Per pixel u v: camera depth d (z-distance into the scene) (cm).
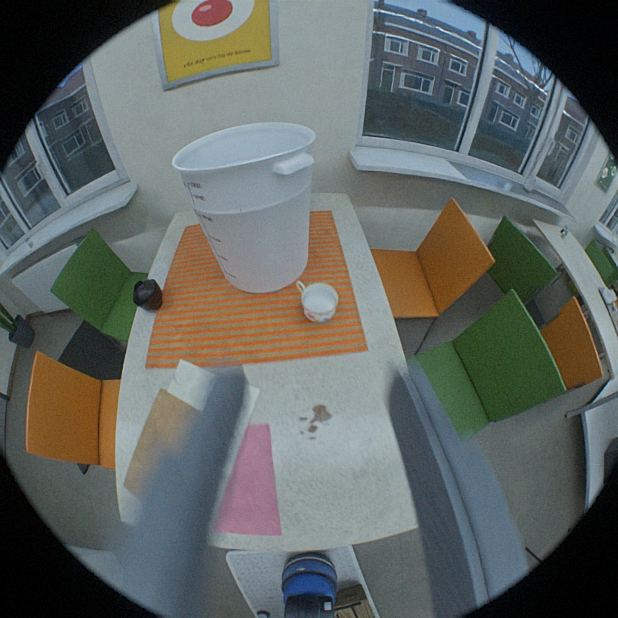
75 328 138.0
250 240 45.7
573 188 82.7
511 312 58.0
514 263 87.5
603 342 53.8
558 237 96.3
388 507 36.7
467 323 144.2
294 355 55.7
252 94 60.8
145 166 75.6
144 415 45.9
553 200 97.9
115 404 70.3
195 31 29.6
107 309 92.1
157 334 57.8
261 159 30.8
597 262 96.5
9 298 103.6
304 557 54.0
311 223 81.6
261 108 66.8
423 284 102.9
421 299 98.4
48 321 140.5
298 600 28.9
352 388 51.6
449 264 87.0
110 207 72.6
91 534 52.4
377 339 58.1
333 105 68.4
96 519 62.1
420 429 5.9
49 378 45.8
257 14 29.2
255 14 29.1
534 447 91.7
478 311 149.6
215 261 71.9
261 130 46.6
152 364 53.1
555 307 153.2
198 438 5.3
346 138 82.2
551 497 64.8
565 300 158.7
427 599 46.0
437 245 95.2
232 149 49.4
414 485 5.5
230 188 34.4
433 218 124.3
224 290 65.7
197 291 65.6
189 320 60.4
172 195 93.5
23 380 101.8
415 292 100.3
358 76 56.7
